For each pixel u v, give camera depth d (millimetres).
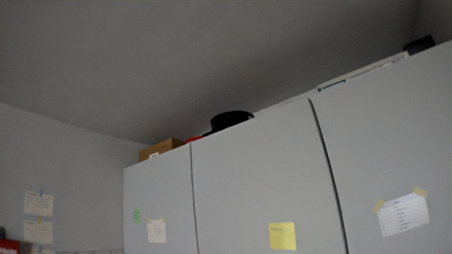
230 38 576
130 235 896
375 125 442
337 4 482
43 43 424
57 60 501
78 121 880
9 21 306
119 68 610
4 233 426
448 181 301
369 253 362
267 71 749
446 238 264
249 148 640
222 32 550
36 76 529
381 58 724
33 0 298
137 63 607
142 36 512
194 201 709
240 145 663
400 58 477
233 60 670
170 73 684
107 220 900
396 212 357
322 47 649
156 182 871
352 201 426
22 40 381
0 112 563
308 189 498
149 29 496
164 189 825
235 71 727
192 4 450
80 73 585
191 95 834
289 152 559
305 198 495
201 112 986
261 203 561
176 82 737
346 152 468
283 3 477
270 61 697
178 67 662
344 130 486
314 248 439
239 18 511
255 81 802
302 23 545
